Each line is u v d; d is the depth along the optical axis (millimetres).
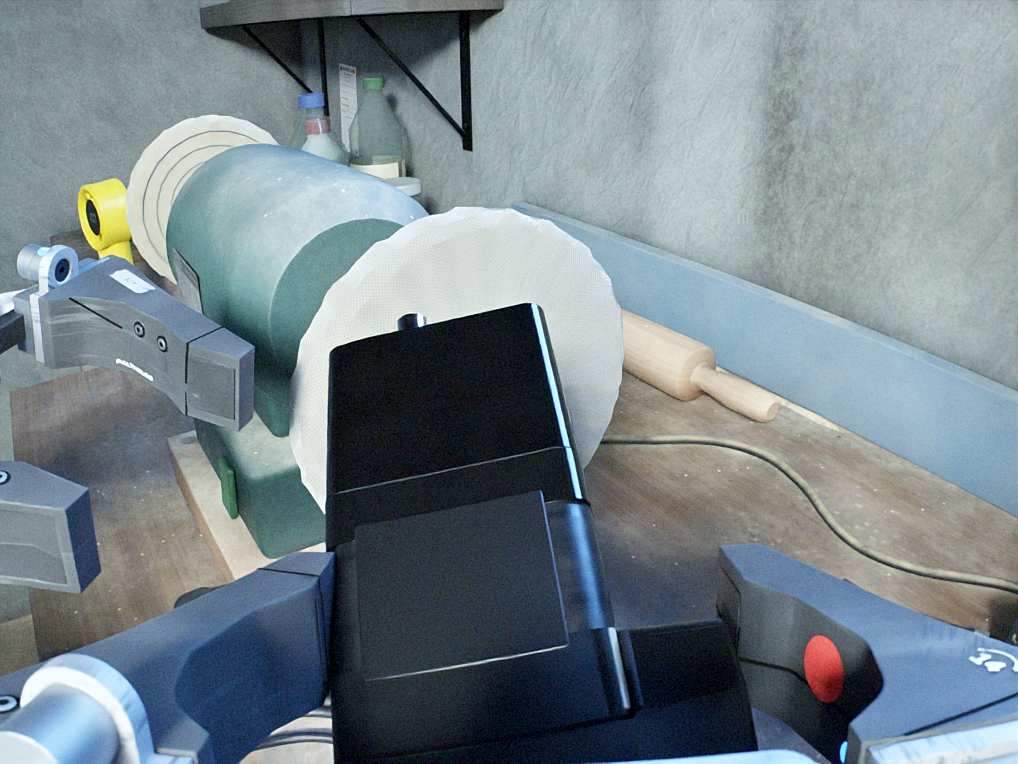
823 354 665
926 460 596
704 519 555
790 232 688
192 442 584
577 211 948
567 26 869
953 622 441
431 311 284
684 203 793
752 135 694
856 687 112
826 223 652
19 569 163
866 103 583
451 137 1155
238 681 126
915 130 552
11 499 152
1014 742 79
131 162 1483
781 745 371
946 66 512
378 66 1300
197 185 476
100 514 564
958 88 510
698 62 723
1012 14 453
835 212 641
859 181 611
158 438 668
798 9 609
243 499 456
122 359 247
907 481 586
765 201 703
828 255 659
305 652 142
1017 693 87
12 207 1376
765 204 704
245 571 449
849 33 575
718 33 691
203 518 501
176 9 1415
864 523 541
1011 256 511
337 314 270
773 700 135
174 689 102
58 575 165
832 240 651
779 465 606
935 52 516
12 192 1366
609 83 838
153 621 124
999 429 531
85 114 1395
